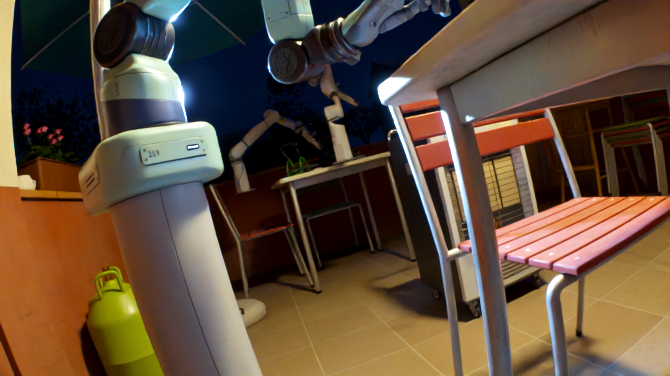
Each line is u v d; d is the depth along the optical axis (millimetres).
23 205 1016
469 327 1371
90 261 1499
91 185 515
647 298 1006
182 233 547
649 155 2235
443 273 842
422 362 1219
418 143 1464
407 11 526
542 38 264
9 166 918
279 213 3673
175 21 2629
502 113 457
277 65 577
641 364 718
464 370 1082
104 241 1728
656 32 157
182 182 549
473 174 441
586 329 1023
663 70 552
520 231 758
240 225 3600
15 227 905
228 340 573
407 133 870
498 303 453
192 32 2813
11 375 687
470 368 1081
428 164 866
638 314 947
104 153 473
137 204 520
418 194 1600
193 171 550
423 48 334
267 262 3654
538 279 1483
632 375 699
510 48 304
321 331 1770
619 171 2361
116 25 512
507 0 206
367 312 1872
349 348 1499
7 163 907
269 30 566
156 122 529
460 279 1408
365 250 3479
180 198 553
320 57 549
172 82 566
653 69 542
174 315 532
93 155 487
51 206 1235
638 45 176
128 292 1231
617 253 512
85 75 2484
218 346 558
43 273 1060
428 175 1457
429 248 1633
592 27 209
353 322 1785
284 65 570
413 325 1556
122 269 1880
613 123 2390
